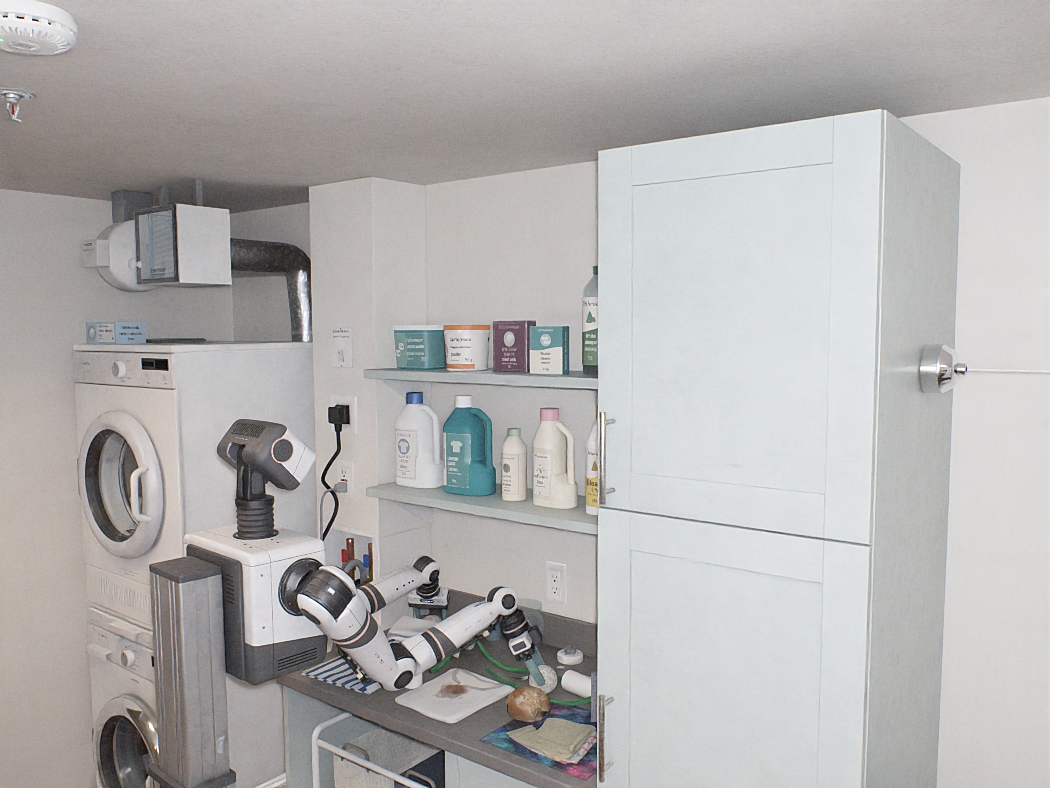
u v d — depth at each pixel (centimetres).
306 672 222.5
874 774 140.5
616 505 159.1
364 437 253.2
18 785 271.8
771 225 138.3
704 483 147.9
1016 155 165.6
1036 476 167.5
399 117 176.0
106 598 272.8
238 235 320.9
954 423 175.9
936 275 158.6
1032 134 163.7
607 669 163.0
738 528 144.7
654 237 151.3
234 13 116.6
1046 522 167.0
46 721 278.0
